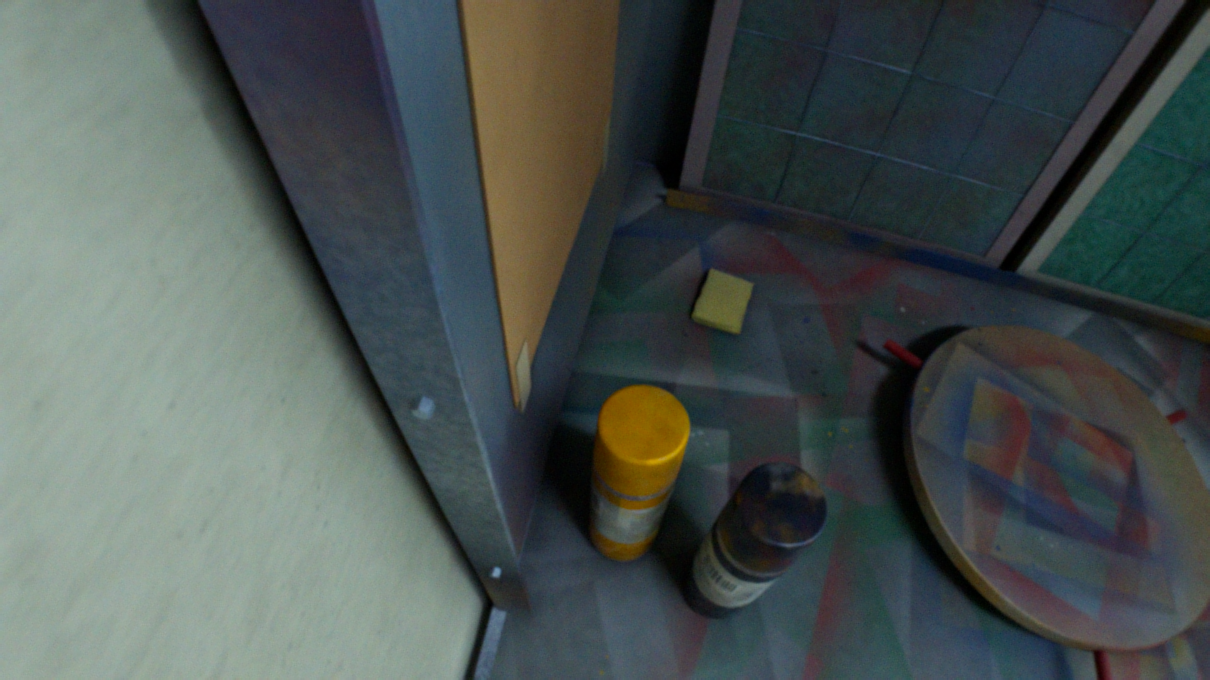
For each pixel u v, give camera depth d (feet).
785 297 2.554
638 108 2.570
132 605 0.408
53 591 0.340
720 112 2.397
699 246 2.634
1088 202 2.456
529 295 1.240
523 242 1.095
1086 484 2.089
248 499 0.536
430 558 1.151
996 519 1.951
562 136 1.213
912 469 2.046
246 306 0.483
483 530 1.087
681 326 2.381
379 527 0.871
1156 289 2.764
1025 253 2.744
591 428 2.087
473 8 0.626
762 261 2.647
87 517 0.358
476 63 0.675
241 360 0.491
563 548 1.856
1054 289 2.806
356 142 0.391
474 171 0.779
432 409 0.693
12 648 0.317
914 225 2.701
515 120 0.876
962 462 2.050
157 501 0.419
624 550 1.753
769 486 1.278
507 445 1.356
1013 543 1.913
